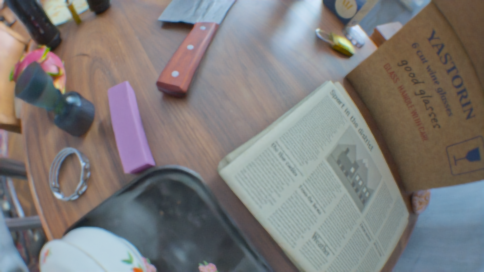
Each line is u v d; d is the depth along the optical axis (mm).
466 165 95
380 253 162
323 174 172
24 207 521
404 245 199
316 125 185
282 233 148
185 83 165
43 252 50
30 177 114
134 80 178
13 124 139
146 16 208
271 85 212
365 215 171
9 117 128
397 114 195
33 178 115
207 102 189
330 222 160
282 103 208
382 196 184
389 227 175
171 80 160
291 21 263
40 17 90
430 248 153
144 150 142
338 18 314
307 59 241
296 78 224
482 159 64
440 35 78
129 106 145
